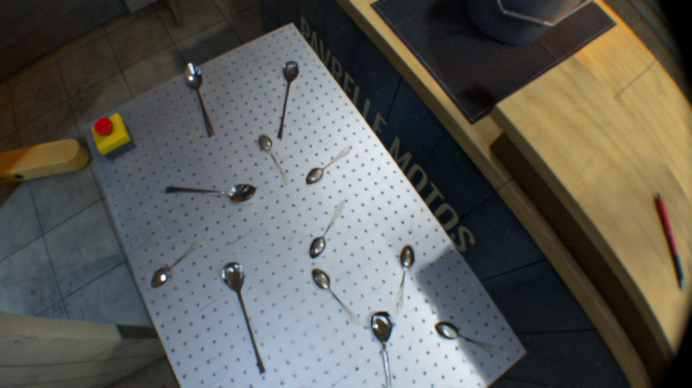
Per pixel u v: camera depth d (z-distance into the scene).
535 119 0.467
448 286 0.677
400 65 0.713
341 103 0.825
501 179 0.610
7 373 0.582
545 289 0.665
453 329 0.637
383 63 0.800
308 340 0.641
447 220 0.894
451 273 0.686
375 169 0.765
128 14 1.977
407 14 0.740
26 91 1.783
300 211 0.729
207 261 0.691
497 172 0.611
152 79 1.801
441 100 0.661
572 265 0.550
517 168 0.587
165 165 0.764
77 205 1.549
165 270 0.671
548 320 0.699
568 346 0.672
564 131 0.461
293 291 0.672
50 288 1.412
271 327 0.648
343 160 0.772
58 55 1.872
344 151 0.779
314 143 0.787
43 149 1.535
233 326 0.648
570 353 0.675
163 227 0.719
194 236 0.710
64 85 1.793
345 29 0.873
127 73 1.816
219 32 1.917
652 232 0.409
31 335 0.507
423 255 0.699
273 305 0.674
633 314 0.482
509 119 0.467
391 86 0.819
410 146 0.878
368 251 0.701
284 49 0.882
